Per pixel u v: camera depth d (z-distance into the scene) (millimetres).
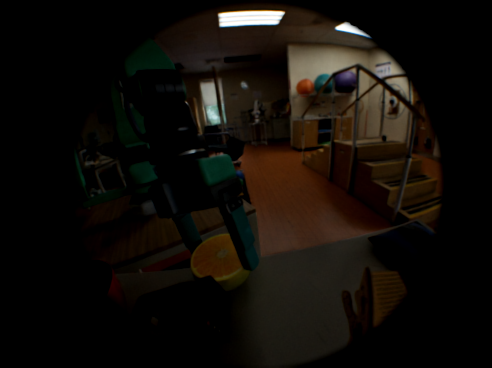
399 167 1641
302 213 1753
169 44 3069
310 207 1846
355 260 231
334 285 200
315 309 175
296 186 2408
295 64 4011
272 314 176
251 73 5911
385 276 90
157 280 229
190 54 3877
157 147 157
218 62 4777
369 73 1328
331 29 3001
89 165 1821
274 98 6375
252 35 3290
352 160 1848
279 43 3843
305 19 2633
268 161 3871
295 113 4509
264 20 2662
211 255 203
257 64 5508
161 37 2646
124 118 424
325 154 2488
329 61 4066
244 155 4753
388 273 91
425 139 3013
